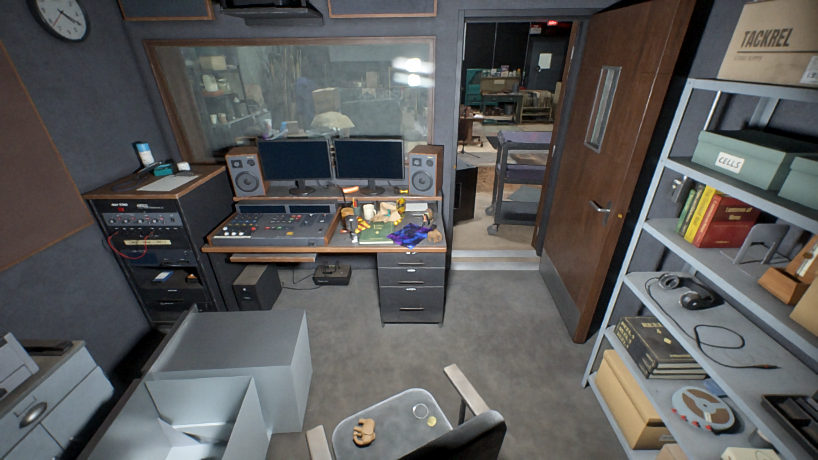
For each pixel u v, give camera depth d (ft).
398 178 8.208
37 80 5.744
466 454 2.676
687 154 5.511
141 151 7.459
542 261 9.950
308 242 7.006
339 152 8.027
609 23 6.418
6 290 5.305
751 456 3.825
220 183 7.908
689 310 4.613
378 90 32.313
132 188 6.737
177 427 5.251
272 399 5.489
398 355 7.459
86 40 6.598
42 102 5.820
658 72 5.008
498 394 6.581
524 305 8.890
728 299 4.791
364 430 4.199
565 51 36.421
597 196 6.731
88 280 6.631
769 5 3.212
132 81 7.667
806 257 3.158
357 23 7.347
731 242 4.166
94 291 6.754
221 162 9.109
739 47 3.511
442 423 4.404
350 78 38.051
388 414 4.524
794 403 3.281
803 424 3.172
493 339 7.846
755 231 3.671
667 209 5.953
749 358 3.885
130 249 7.100
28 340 4.759
